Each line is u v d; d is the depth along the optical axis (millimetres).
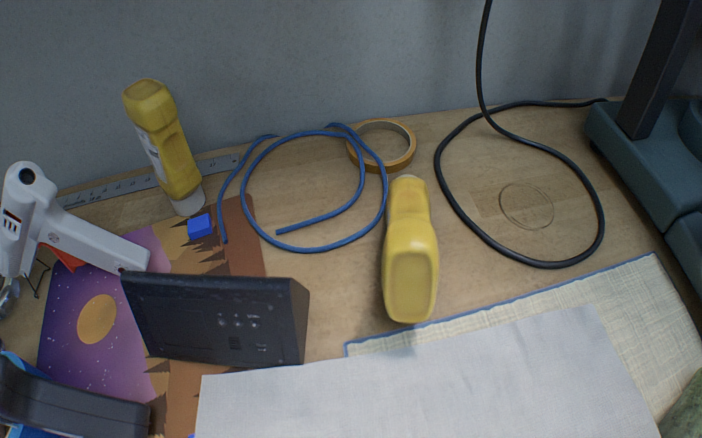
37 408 173
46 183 239
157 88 296
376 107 496
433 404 255
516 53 463
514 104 489
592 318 283
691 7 222
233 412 255
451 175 410
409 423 248
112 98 396
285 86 446
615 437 209
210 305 249
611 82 523
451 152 435
